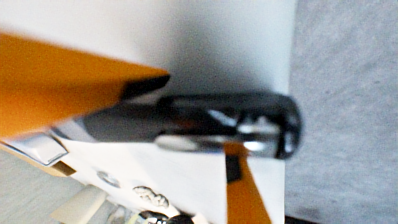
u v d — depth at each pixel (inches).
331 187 40.88
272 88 2.32
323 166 36.98
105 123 2.30
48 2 2.68
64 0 2.55
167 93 3.10
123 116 2.21
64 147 8.47
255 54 2.05
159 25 2.25
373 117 26.31
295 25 21.59
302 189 45.76
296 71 25.21
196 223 10.14
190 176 5.52
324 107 27.63
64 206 11.85
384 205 38.76
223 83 2.50
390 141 28.11
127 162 6.85
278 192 4.26
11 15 3.18
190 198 7.20
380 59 21.38
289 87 27.23
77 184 15.88
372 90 23.87
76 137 2.88
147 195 8.70
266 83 2.27
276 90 2.34
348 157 33.01
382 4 18.44
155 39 2.41
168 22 2.17
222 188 5.24
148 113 2.09
